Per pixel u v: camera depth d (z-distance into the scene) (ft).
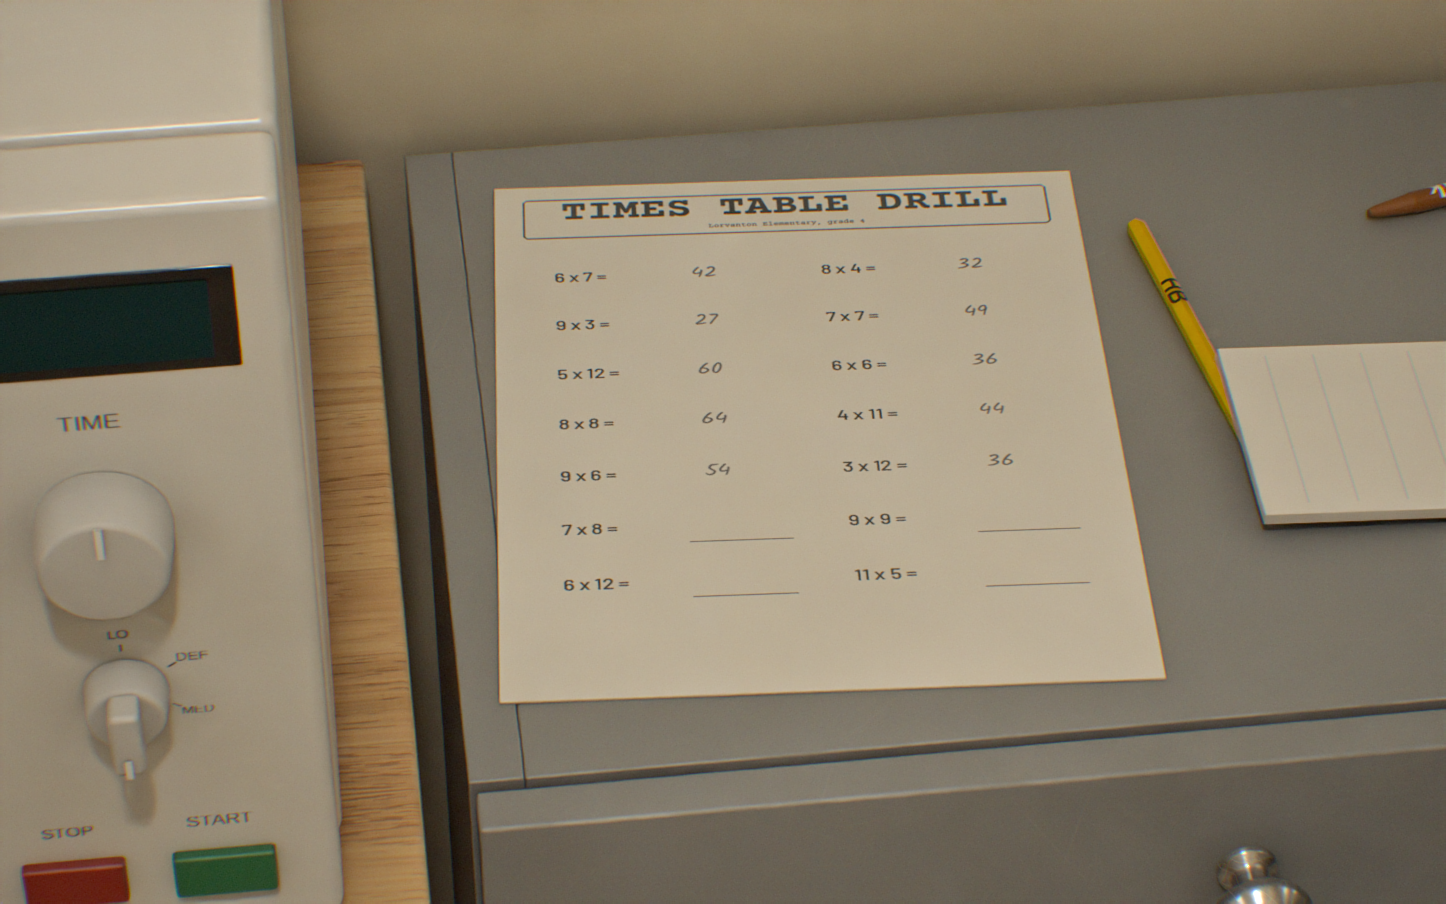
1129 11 5.160
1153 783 4.298
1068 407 4.727
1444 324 4.850
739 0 5.078
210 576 3.745
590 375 4.772
